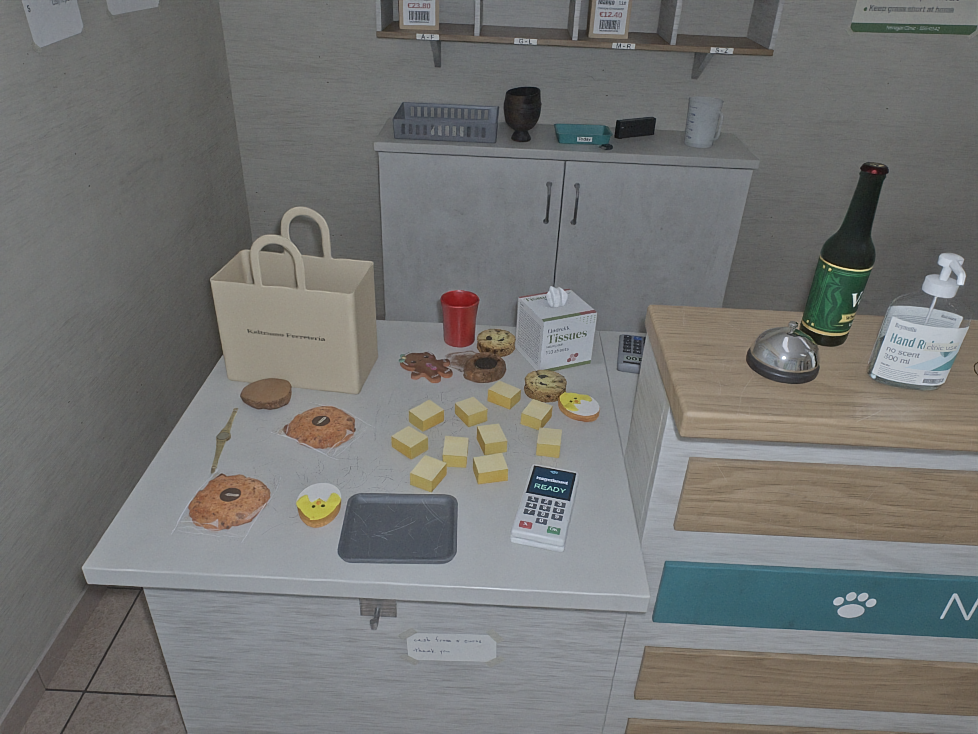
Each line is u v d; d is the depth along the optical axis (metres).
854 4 2.447
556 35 2.364
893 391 0.865
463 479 1.204
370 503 1.139
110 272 1.888
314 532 1.089
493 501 1.161
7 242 1.487
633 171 2.425
